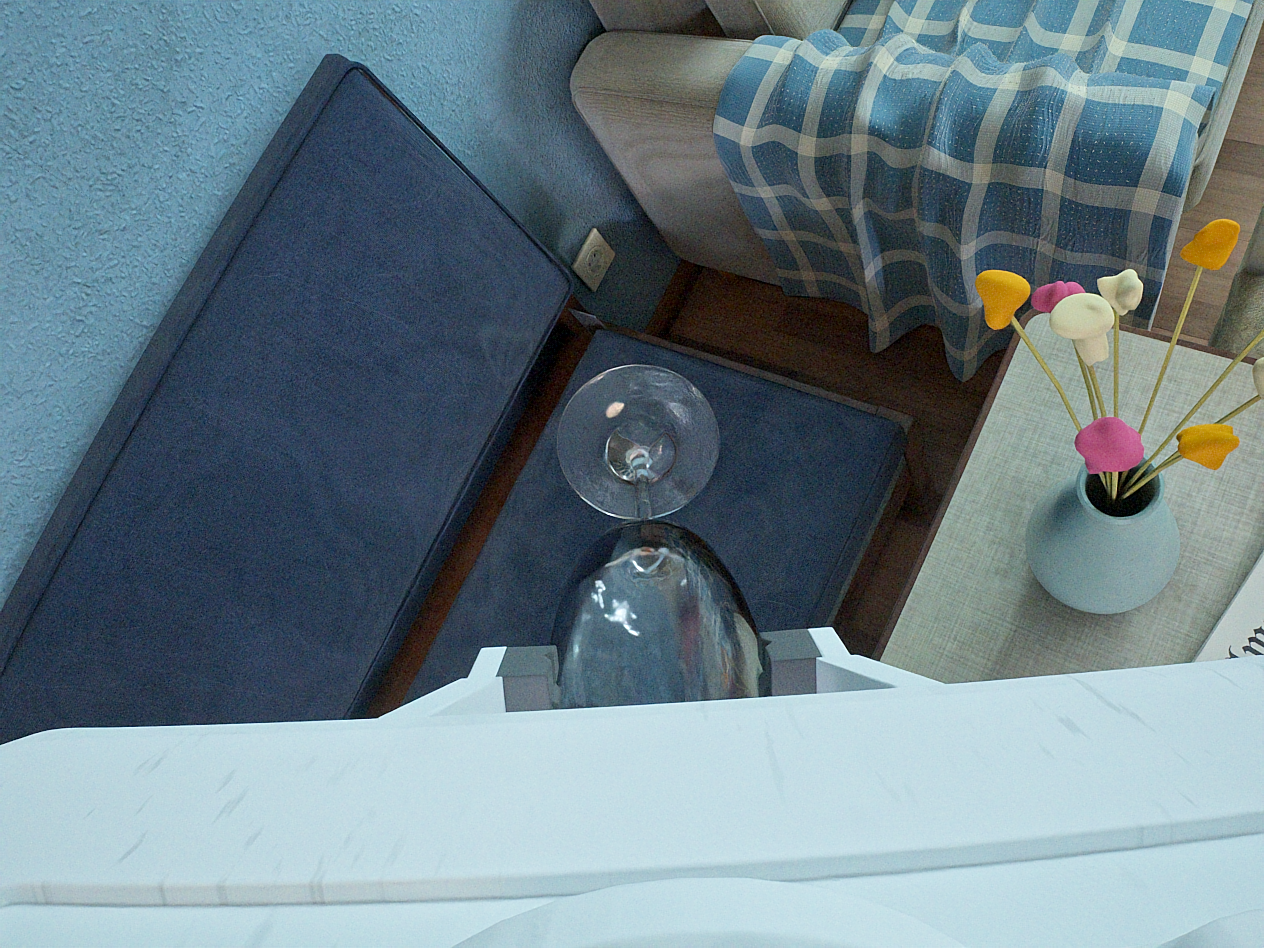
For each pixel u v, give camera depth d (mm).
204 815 92
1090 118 814
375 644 1084
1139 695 107
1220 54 966
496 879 80
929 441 1391
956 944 59
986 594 585
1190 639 525
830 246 1187
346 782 98
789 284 1354
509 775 98
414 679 1133
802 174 1026
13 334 744
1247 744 93
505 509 1156
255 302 820
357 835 88
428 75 1025
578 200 1337
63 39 694
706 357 1238
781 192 1114
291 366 870
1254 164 1319
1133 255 871
